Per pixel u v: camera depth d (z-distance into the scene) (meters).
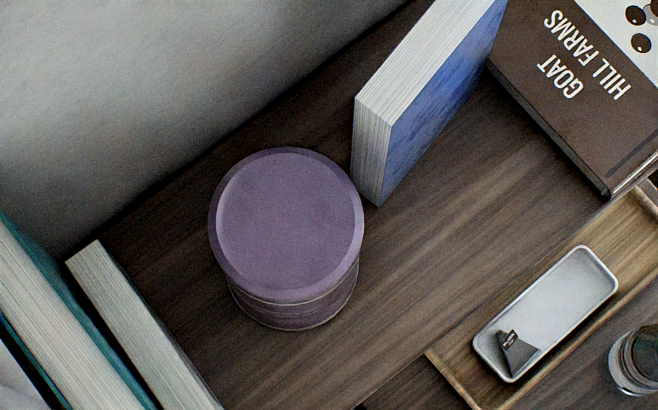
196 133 0.853
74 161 0.747
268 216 0.748
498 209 0.885
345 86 0.905
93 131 0.727
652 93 0.871
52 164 0.728
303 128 0.898
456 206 0.886
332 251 0.744
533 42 0.879
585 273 1.456
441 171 0.891
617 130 0.866
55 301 0.648
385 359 0.864
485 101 0.902
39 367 0.638
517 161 0.893
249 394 0.859
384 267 0.877
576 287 1.452
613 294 1.453
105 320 0.691
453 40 0.711
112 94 0.701
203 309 0.871
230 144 0.896
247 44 0.776
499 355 1.436
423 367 1.444
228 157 0.894
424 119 0.786
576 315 1.445
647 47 0.878
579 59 0.877
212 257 0.879
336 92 0.904
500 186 0.889
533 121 0.896
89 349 0.643
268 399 0.858
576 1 0.885
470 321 1.448
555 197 0.887
